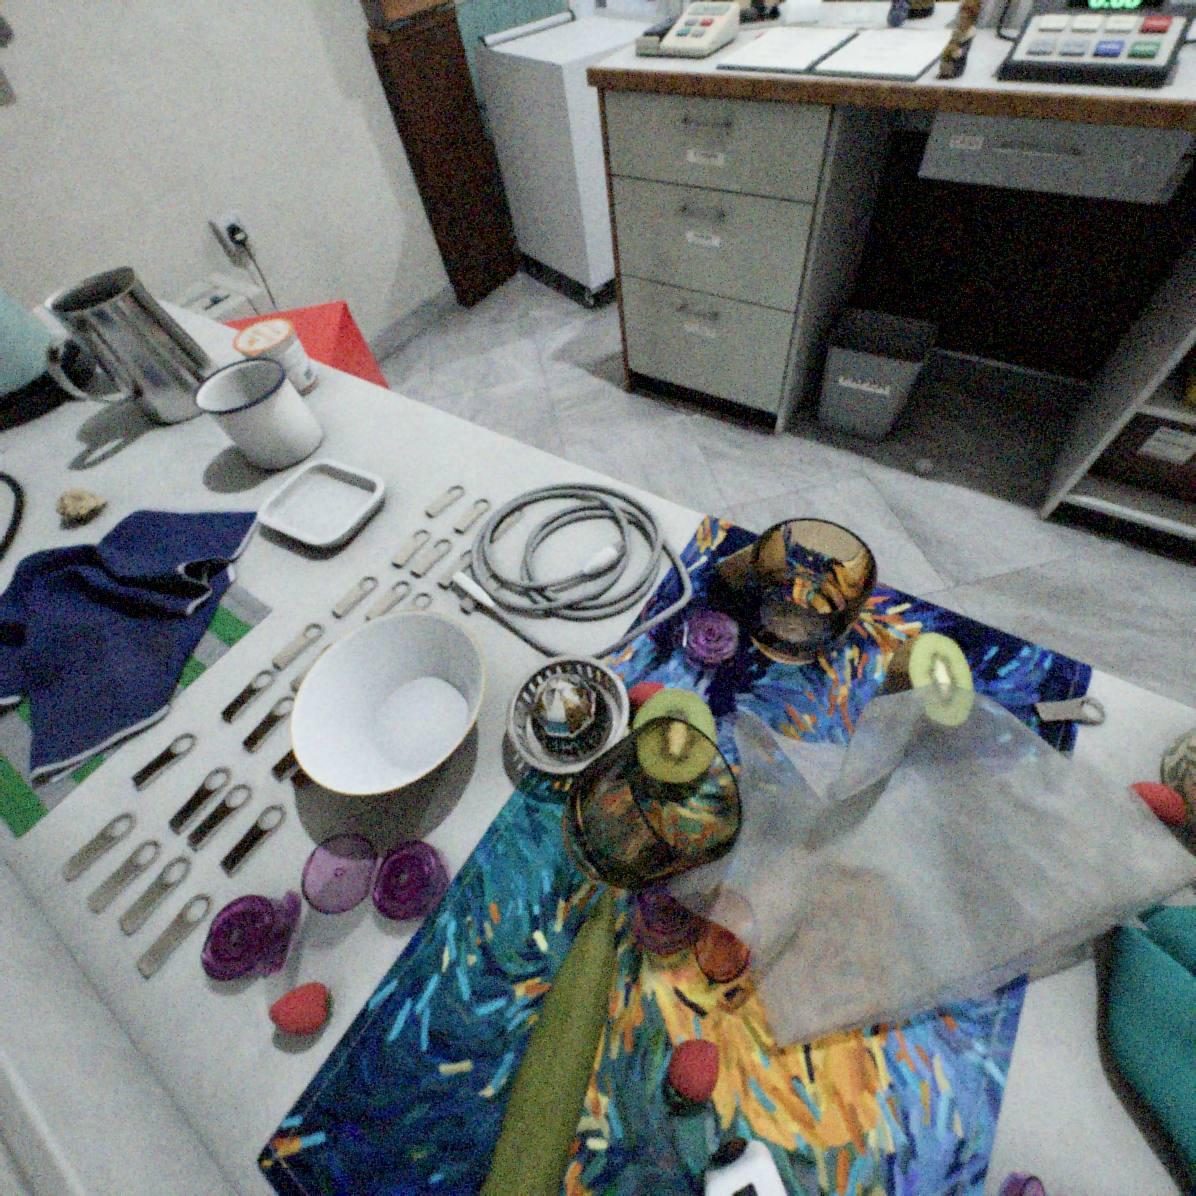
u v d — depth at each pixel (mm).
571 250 2232
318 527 516
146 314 575
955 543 1521
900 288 1780
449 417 600
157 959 322
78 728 415
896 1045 273
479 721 393
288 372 620
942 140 1057
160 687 424
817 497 1664
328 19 1702
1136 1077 248
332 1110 279
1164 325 1249
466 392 2141
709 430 1882
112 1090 268
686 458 1814
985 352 1781
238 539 518
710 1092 256
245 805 374
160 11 1402
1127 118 894
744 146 1241
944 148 1064
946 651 350
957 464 1687
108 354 574
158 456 609
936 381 1918
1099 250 1452
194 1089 290
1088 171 981
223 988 314
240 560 506
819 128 1142
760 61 1144
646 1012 290
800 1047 276
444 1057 286
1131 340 1457
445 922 322
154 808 379
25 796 392
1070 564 1449
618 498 506
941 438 1758
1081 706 359
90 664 447
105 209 1464
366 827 358
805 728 368
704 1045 261
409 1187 260
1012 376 1777
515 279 2628
